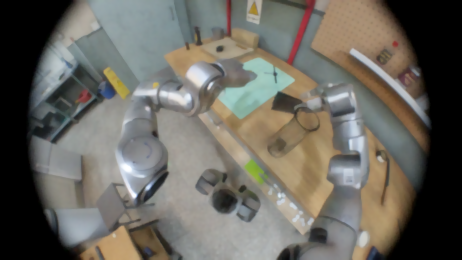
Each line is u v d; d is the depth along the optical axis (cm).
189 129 141.3
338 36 34.4
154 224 89.6
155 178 12.5
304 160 38.2
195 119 148.0
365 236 20.1
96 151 125.4
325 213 11.7
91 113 163.5
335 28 33.1
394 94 25.7
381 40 20.9
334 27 33.2
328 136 42.4
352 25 26.7
